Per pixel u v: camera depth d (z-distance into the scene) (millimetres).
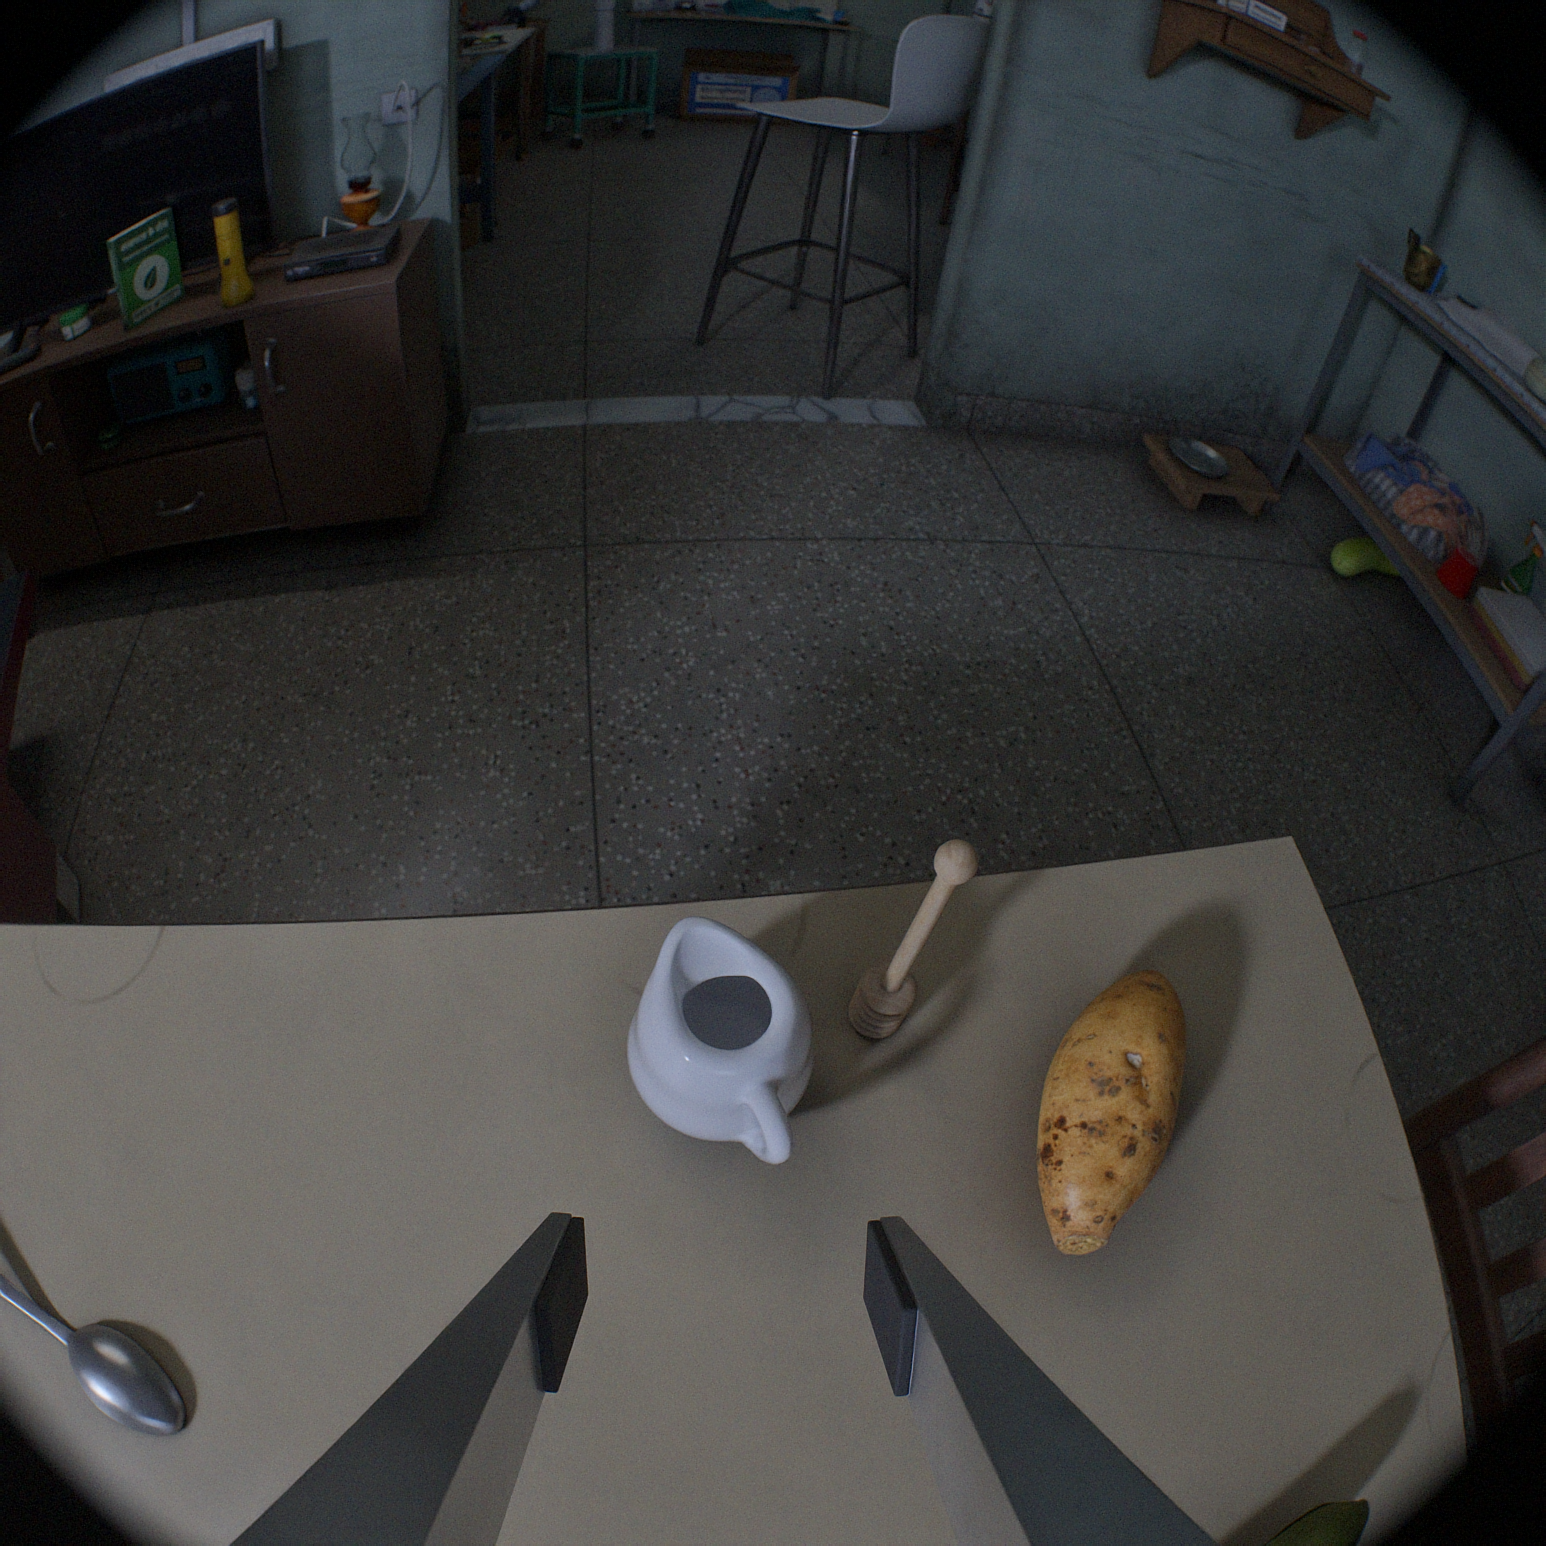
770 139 4033
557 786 1296
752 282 2509
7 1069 257
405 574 1546
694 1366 243
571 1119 292
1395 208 1469
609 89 4334
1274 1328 251
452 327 1633
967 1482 68
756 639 1515
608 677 1433
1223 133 1378
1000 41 1278
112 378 1225
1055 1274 269
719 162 3562
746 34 4125
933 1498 216
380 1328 236
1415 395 1810
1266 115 1320
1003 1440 66
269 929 320
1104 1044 277
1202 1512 204
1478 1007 1178
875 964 312
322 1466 54
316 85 1108
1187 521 1931
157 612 1446
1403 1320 245
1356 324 1791
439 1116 286
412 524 1617
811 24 3648
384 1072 293
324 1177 265
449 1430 65
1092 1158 256
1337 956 357
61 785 1187
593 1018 316
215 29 917
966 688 1495
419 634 1457
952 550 1725
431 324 1504
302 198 1301
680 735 1374
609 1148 287
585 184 3194
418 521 1636
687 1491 215
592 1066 305
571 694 1404
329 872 1167
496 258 2561
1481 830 1440
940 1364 85
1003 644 1573
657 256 2611
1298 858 391
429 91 1193
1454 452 1716
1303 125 1308
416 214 1405
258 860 1162
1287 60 1027
